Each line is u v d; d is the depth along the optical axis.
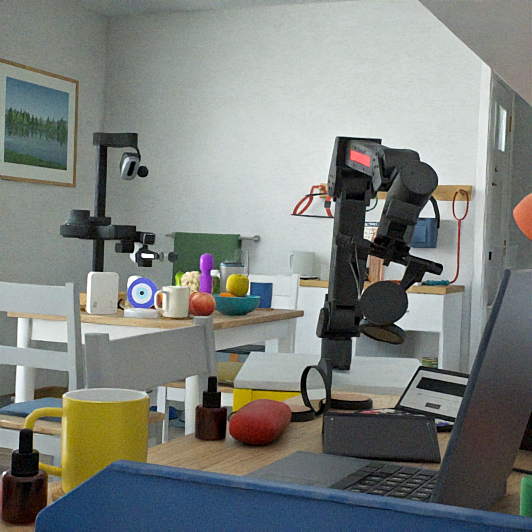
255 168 5.416
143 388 1.399
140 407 0.916
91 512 0.529
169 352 1.489
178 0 5.334
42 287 2.634
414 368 1.975
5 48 4.954
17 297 2.679
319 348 4.827
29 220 5.186
